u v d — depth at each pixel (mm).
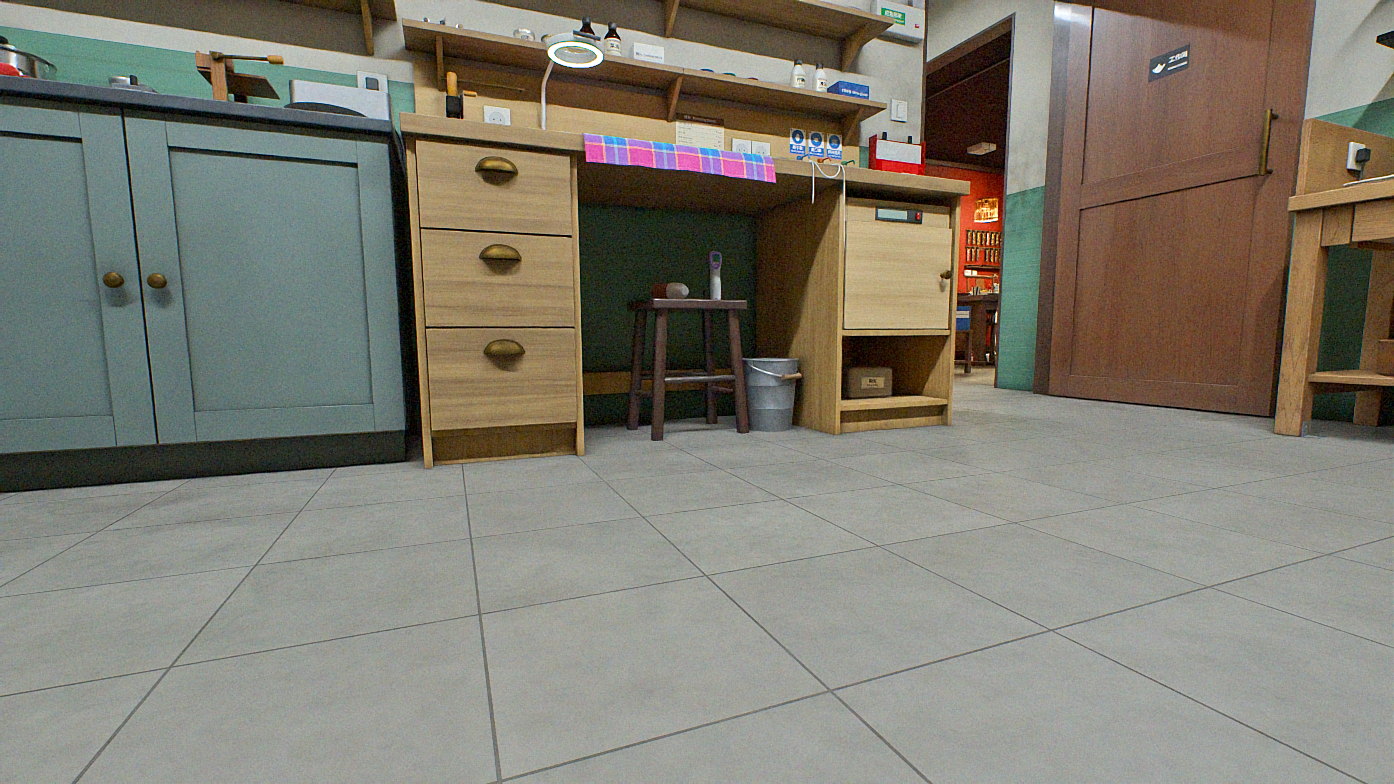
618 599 774
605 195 2077
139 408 1351
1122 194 2825
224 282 1394
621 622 712
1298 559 898
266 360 1440
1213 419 2334
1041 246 3270
